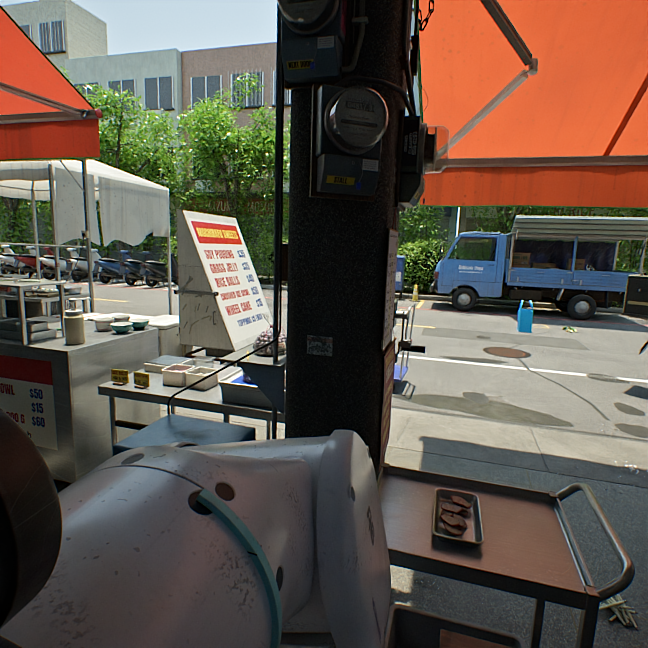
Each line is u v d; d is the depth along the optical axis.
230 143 13.490
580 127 2.747
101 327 2.668
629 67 2.297
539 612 1.304
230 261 4.521
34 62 2.910
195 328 4.145
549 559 1.020
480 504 1.232
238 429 1.461
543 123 2.767
